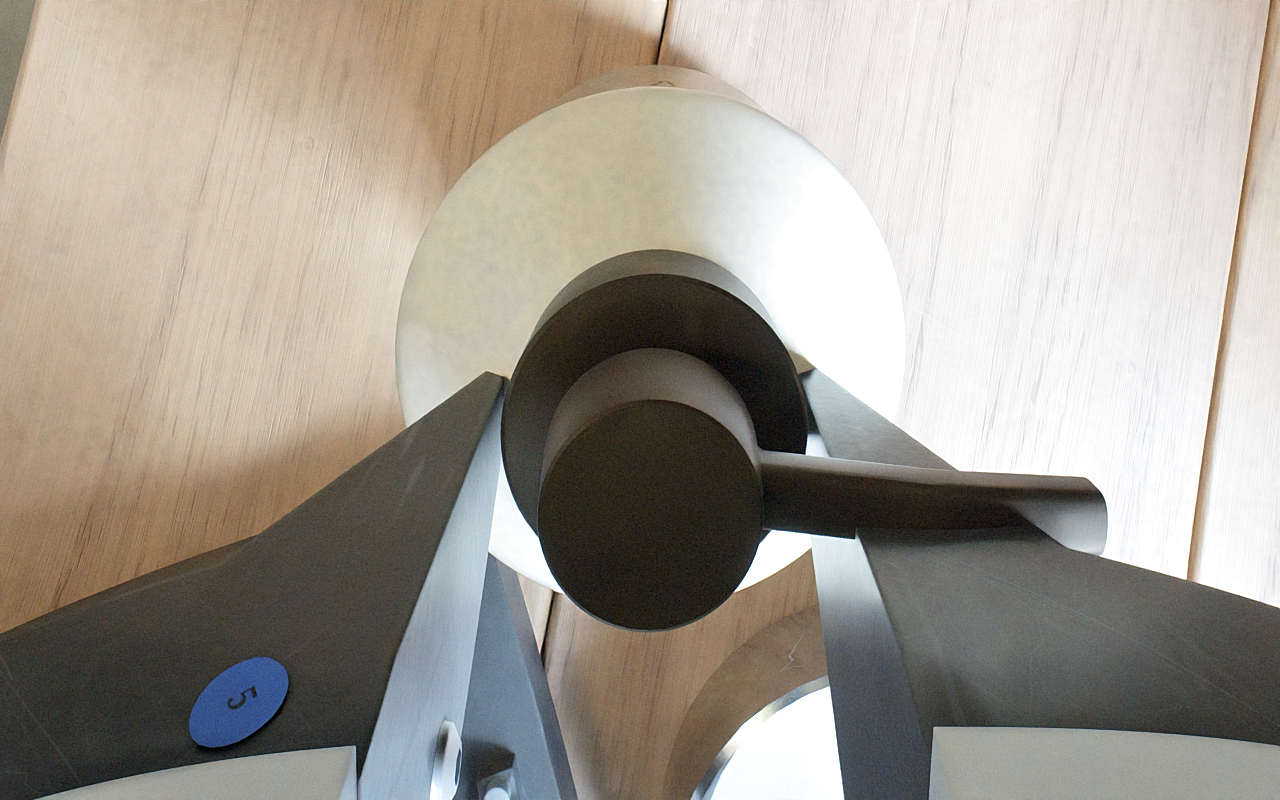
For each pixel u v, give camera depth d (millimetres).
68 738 70
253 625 77
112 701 71
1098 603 80
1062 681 73
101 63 258
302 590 81
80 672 74
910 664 74
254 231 257
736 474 87
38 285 254
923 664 74
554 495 86
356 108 260
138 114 258
